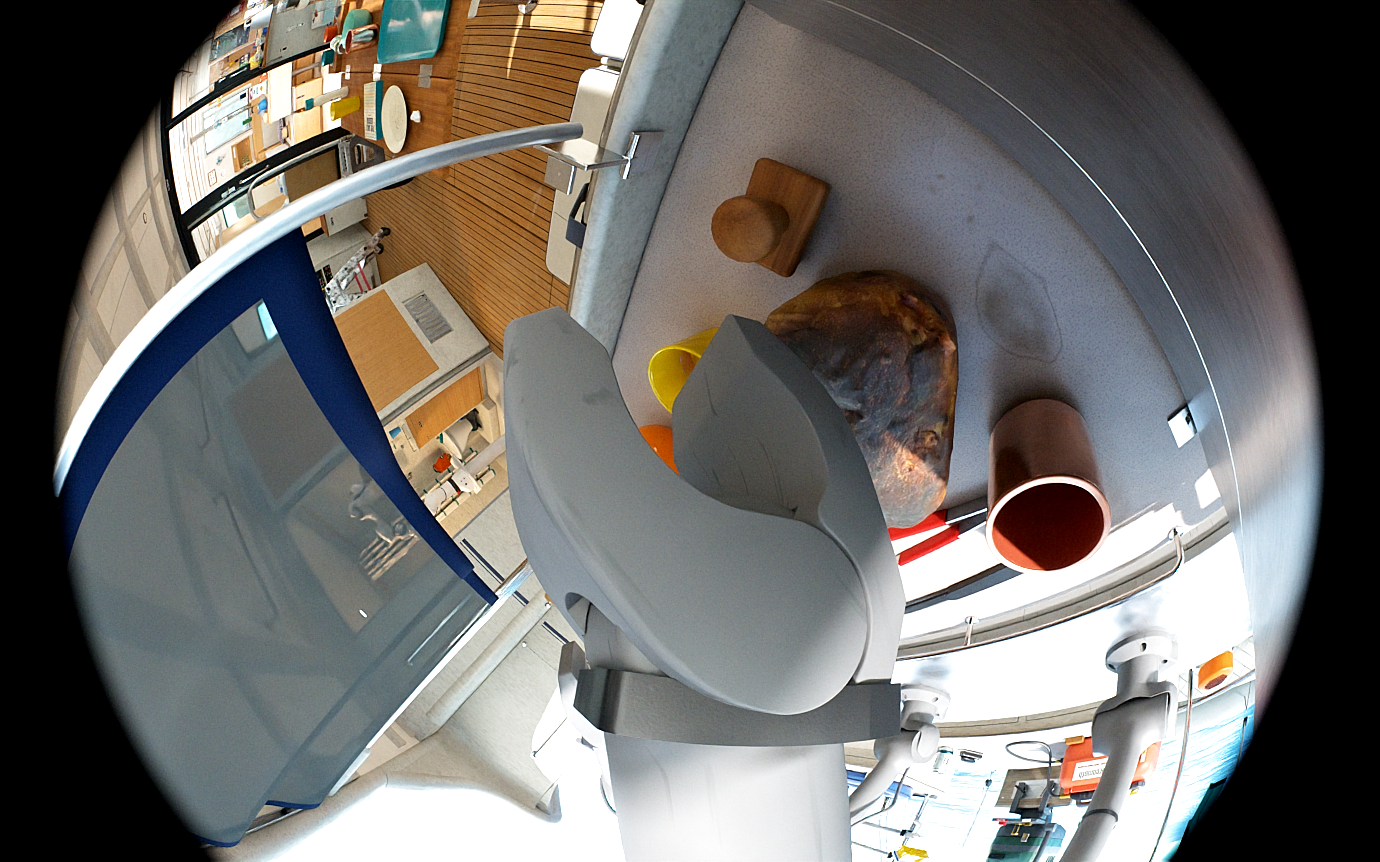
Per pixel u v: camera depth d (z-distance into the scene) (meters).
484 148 0.134
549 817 1.438
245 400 0.094
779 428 0.114
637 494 0.073
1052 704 0.343
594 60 0.880
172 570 0.059
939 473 0.191
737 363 0.123
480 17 0.814
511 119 1.202
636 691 0.063
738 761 0.062
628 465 0.075
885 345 0.171
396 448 2.975
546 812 1.498
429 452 3.502
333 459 0.170
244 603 0.149
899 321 0.167
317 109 1.775
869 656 0.073
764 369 0.113
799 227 0.204
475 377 2.760
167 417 0.053
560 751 1.763
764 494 0.121
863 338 0.176
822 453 0.097
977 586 0.308
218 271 0.056
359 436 0.182
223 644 0.129
